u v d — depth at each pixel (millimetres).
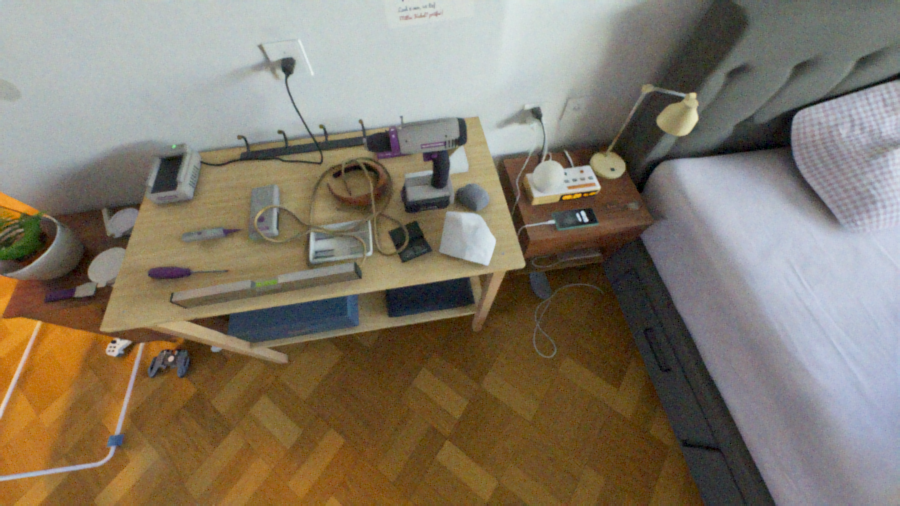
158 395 1339
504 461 1212
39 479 1203
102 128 827
